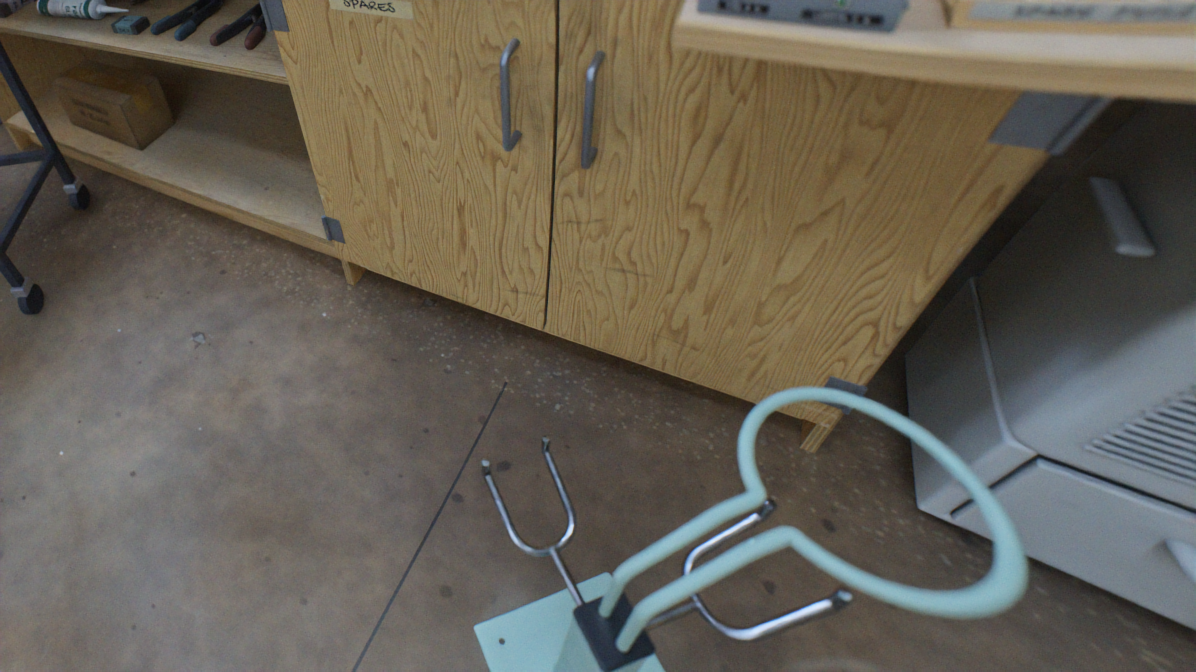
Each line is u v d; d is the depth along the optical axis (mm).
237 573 873
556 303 918
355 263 1174
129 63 2028
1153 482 545
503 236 894
